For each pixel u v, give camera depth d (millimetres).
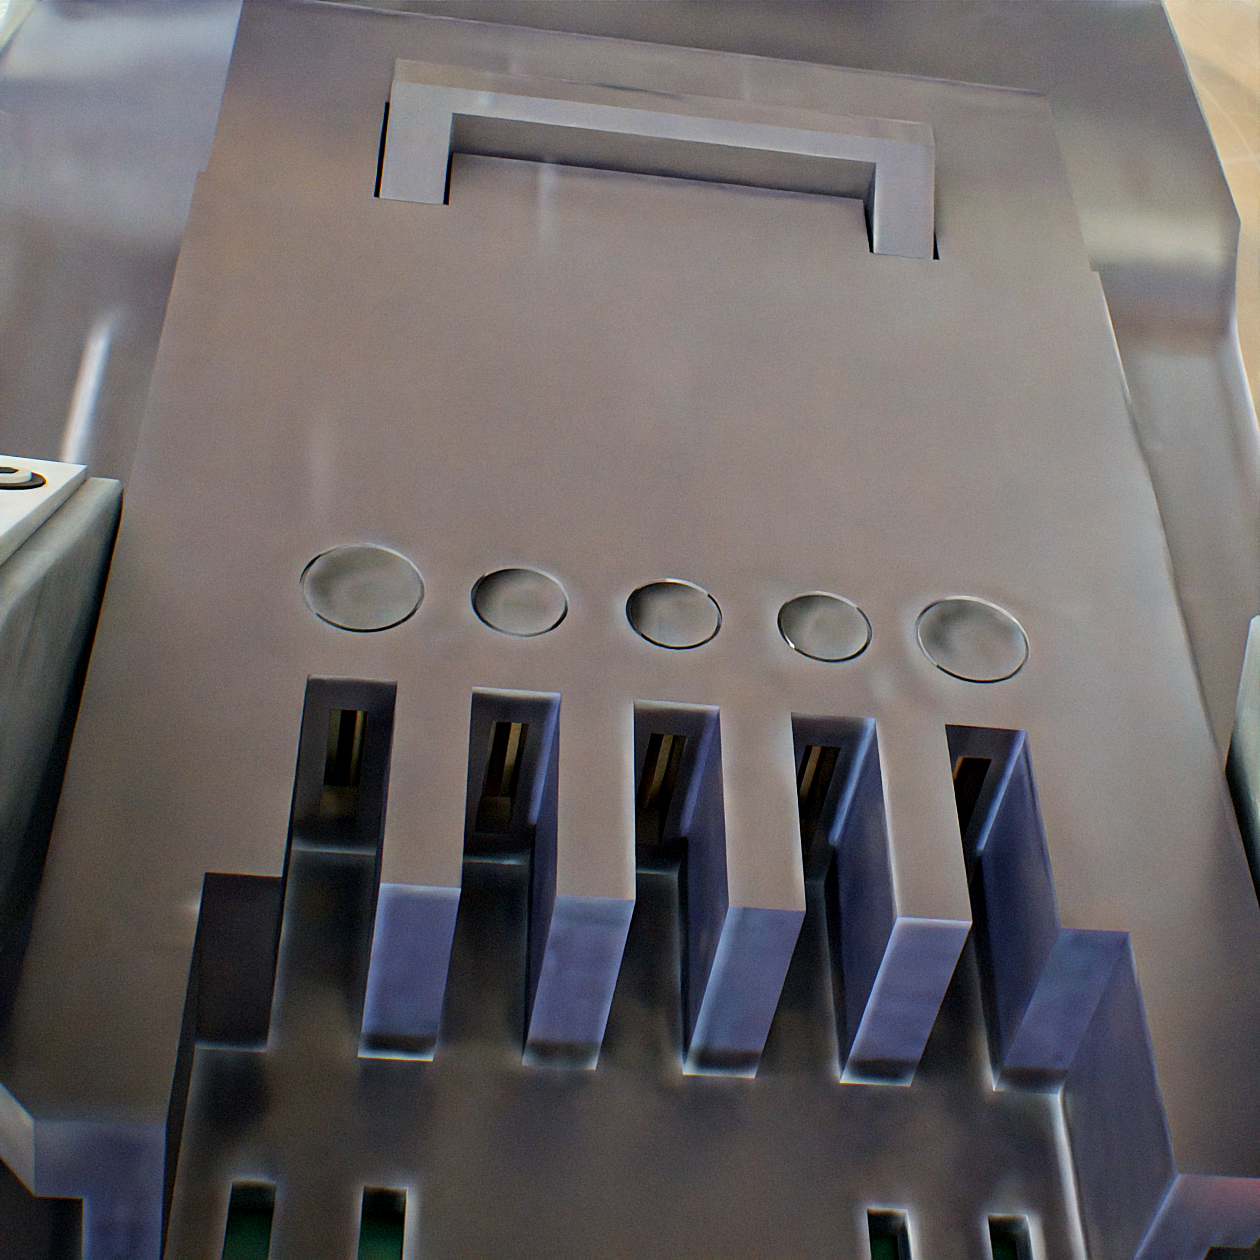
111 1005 101
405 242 143
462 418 132
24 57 161
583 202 149
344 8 161
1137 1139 110
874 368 142
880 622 126
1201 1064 109
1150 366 170
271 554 122
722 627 124
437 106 149
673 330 141
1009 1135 120
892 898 113
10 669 105
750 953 113
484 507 127
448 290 140
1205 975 112
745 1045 117
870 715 121
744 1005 115
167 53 162
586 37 164
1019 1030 118
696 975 118
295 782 115
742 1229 113
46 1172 98
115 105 162
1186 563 158
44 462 124
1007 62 168
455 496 127
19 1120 97
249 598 119
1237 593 157
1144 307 173
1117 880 116
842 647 124
